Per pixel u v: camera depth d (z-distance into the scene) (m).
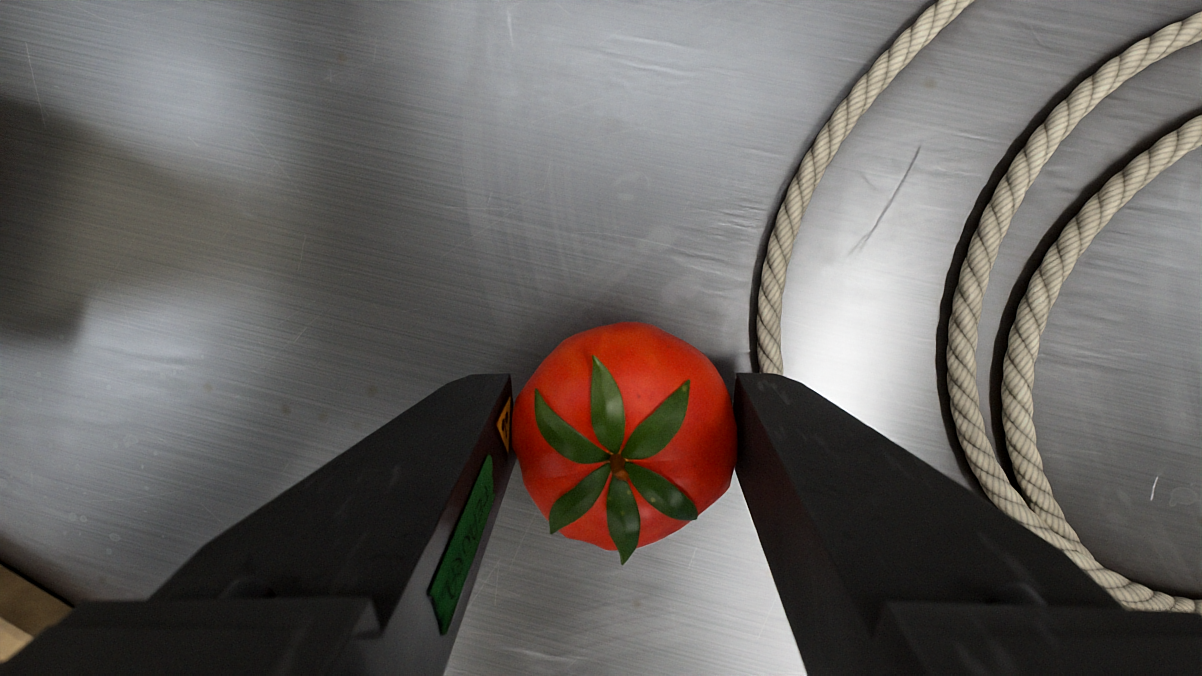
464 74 0.142
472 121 0.143
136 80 0.150
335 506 0.078
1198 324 0.133
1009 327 0.137
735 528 0.147
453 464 0.088
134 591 0.164
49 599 0.163
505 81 0.141
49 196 0.155
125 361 0.158
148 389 0.158
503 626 0.156
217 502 0.159
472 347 0.149
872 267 0.138
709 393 0.107
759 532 0.102
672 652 0.152
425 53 0.142
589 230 0.143
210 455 0.158
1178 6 0.127
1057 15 0.130
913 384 0.140
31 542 0.166
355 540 0.071
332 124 0.146
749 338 0.142
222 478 0.158
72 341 0.158
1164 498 0.138
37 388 0.161
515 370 0.148
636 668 0.153
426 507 0.077
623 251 0.143
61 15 0.150
